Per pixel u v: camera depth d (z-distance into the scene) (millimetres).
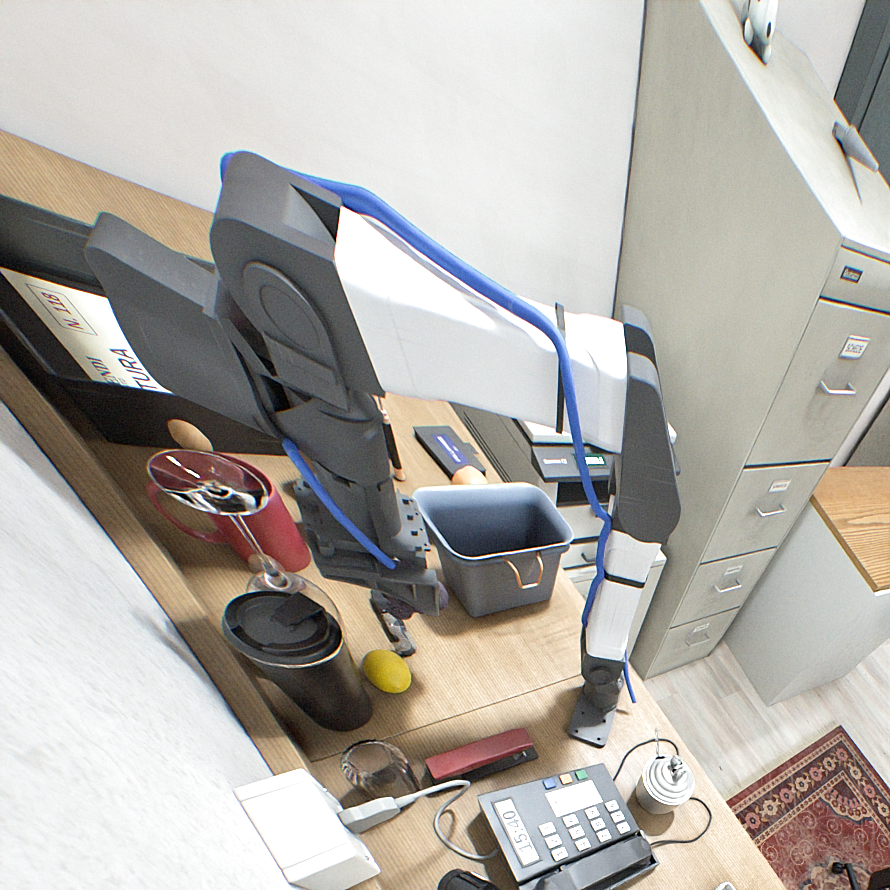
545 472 930
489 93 884
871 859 2074
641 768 728
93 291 669
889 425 2325
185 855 234
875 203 972
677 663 2014
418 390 319
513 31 861
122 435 603
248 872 286
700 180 945
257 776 428
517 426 920
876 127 1319
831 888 1910
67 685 243
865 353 1071
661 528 414
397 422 804
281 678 456
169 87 750
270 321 282
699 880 690
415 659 646
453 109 873
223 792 329
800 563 1740
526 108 917
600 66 939
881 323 1029
